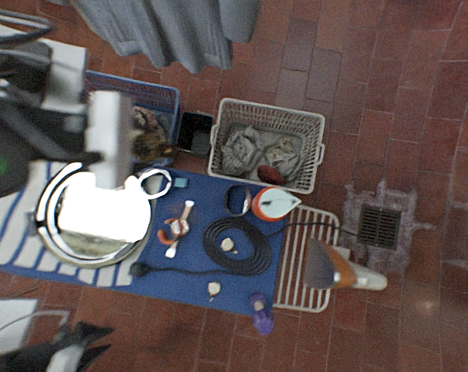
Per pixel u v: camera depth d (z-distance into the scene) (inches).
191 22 23.22
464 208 63.55
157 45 26.18
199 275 28.65
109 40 27.50
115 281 28.62
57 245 28.33
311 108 65.60
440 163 64.38
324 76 66.22
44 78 29.27
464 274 62.41
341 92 65.88
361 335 61.36
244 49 66.86
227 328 61.56
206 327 61.60
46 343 21.46
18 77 27.23
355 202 63.73
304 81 66.15
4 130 8.88
